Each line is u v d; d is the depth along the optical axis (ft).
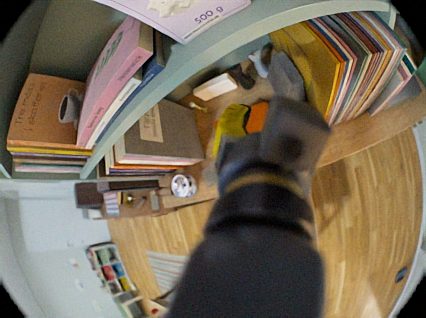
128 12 0.254
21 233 3.306
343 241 2.365
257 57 1.180
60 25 0.402
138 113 0.653
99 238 7.892
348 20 0.233
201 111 1.903
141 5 0.248
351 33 0.254
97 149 0.891
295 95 1.098
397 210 1.526
